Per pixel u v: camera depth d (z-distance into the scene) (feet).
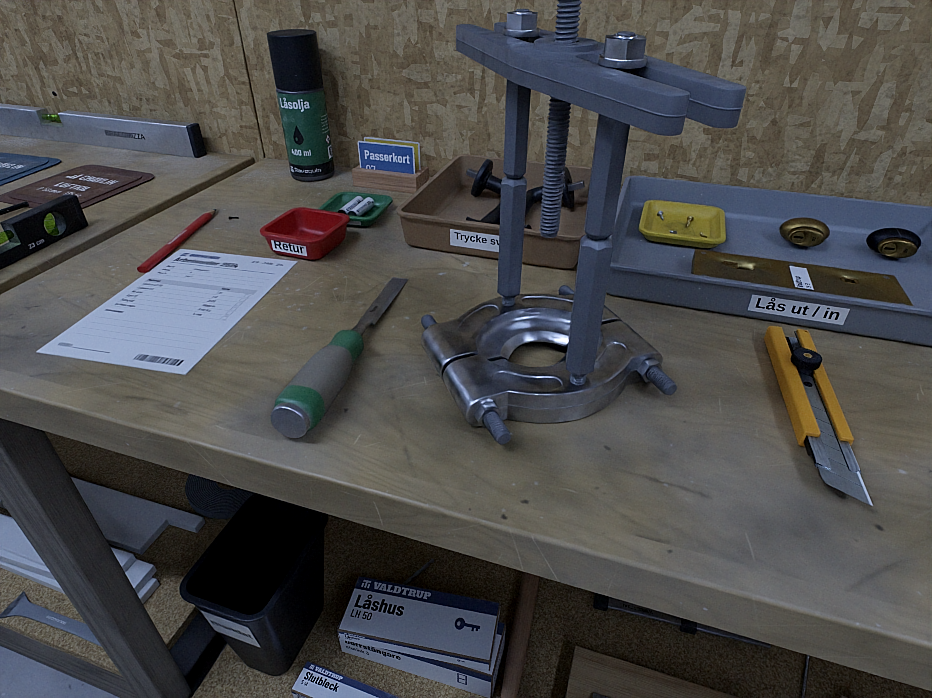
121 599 2.641
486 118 2.650
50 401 1.515
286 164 3.053
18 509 2.242
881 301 1.660
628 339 1.572
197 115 3.142
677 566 1.117
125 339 1.738
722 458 1.346
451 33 2.499
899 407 1.488
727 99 0.875
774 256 2.158
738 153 2.397
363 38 2.631
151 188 2.771
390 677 3.222
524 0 2.342
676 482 1.287
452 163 2.621
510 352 1.612
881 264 2.104
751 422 1.444
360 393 1.538
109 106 3.298
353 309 1.880
